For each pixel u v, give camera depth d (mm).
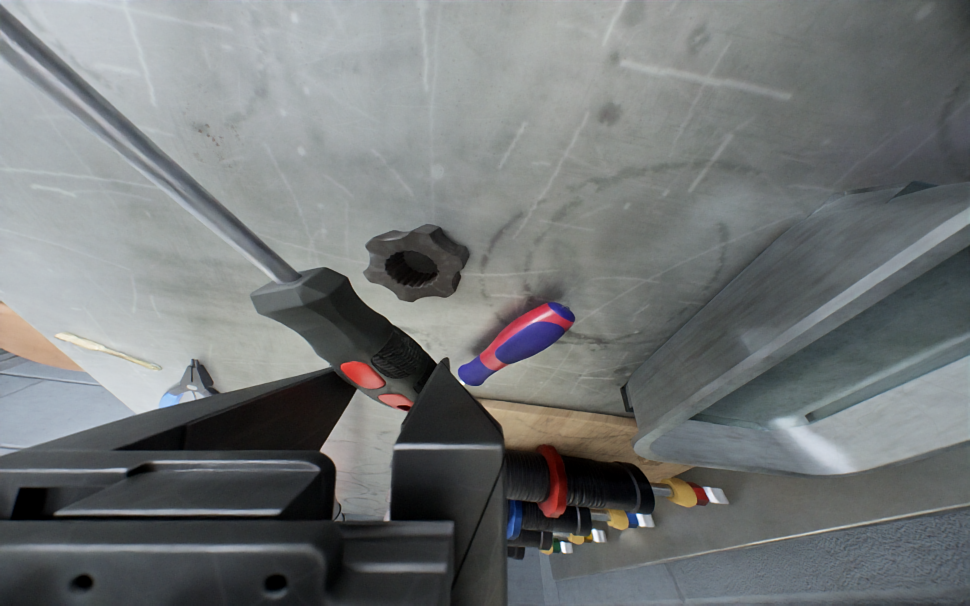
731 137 103
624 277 146
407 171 116
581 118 101
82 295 172
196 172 120
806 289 103
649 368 178
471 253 140
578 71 93
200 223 136
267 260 64
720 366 126
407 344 100
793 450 185
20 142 115
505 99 98
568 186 117
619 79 94
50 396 711
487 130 105
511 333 149
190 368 210
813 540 205
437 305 165
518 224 129
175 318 182
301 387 79
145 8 87
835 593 188
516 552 415
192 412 56
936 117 97
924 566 159
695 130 102
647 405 164
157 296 170
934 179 109
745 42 86
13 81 101
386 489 413
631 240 132
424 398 64
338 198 125
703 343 141
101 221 137
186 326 187
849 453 171
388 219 130
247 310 175
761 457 177
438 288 126
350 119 104
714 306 145
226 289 164
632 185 116
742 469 172
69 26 91
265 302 66
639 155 108
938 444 144
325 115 104
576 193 119
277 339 192
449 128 105
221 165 117
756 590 228
